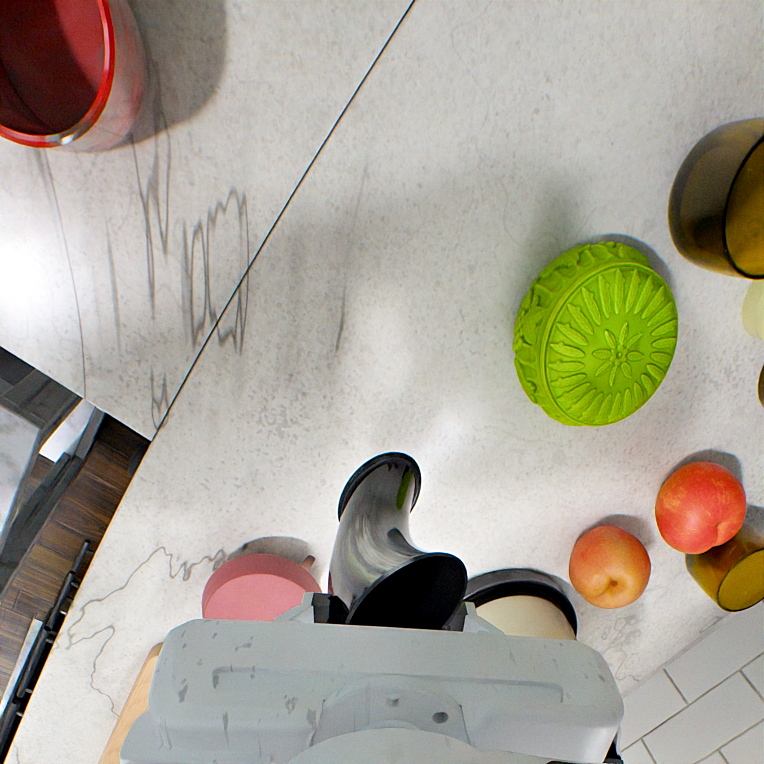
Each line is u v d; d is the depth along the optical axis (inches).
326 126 10.29
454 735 8.03
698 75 10.46
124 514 16.23
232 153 10.34
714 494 17.09
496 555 20.49
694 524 17.75
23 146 9.44
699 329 15.09
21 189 9.95
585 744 7.88
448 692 8.38
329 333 13.62
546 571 21.53
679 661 27.00
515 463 17.68
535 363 13.45
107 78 7.08
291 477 16.57
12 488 18.03
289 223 11.55
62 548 49.50
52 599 53.37
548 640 9.70
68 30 8.22
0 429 16.48
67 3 7.95
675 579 23.13
